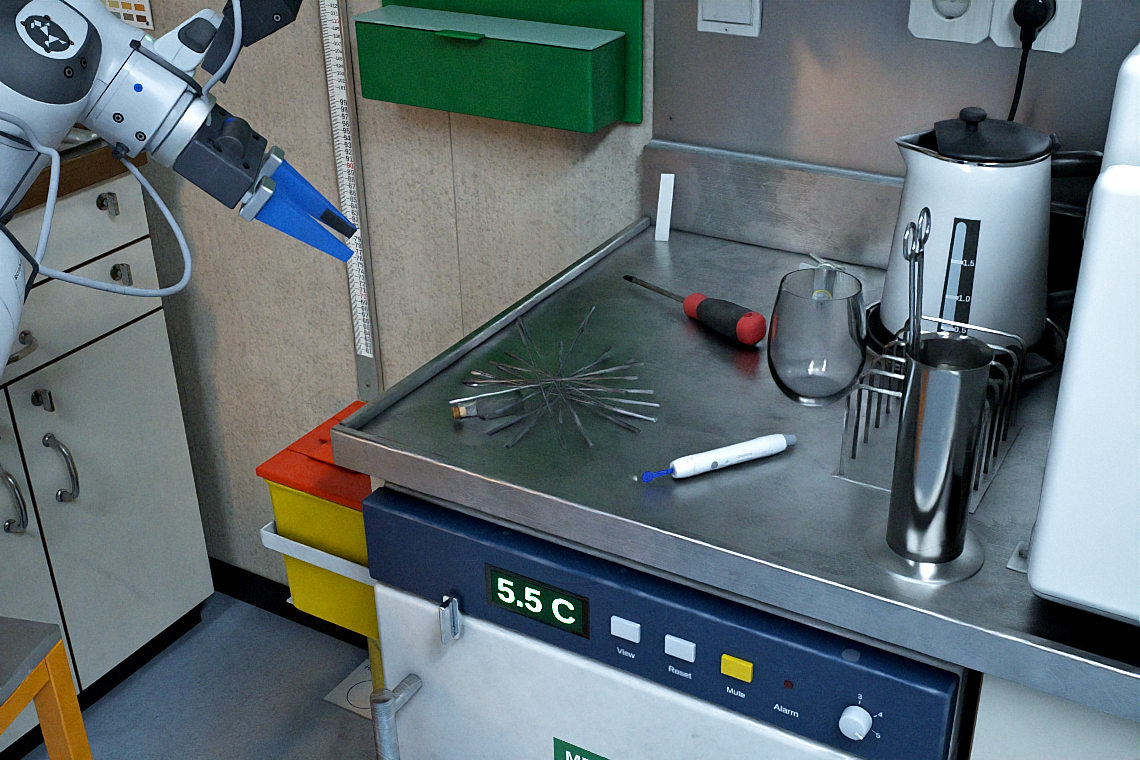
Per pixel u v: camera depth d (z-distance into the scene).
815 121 1.476
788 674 1.020
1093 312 0.766
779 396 1.228
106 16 1.008
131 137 1.020
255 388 2.173
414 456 1.125
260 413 2.193
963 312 1.209
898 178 1.447
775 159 1.512
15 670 1.115
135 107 1.007
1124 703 0.873
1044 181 1.182
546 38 1.515
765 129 1.511
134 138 1.021
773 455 1.135
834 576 0.961
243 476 2.289
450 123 1.743
